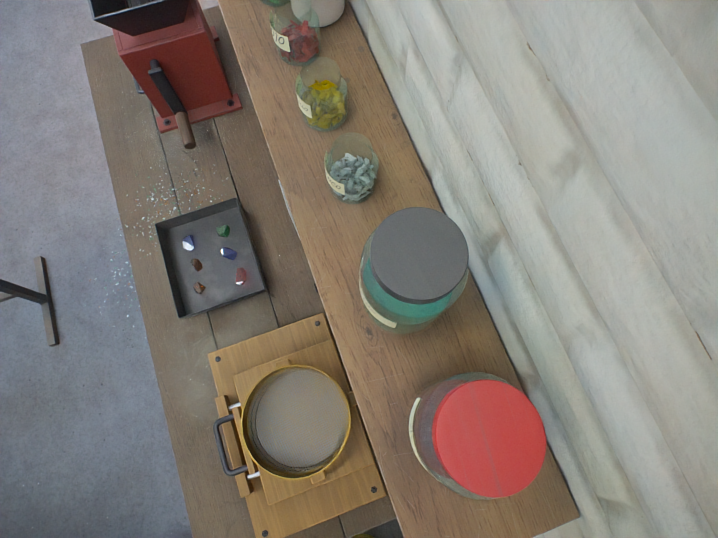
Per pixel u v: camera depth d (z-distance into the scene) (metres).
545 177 0.366
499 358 0.557
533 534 0.502
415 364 0.555
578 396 0.435
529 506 0.510
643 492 0.373
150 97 1.133
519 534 0.502
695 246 0.243
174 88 1.134
